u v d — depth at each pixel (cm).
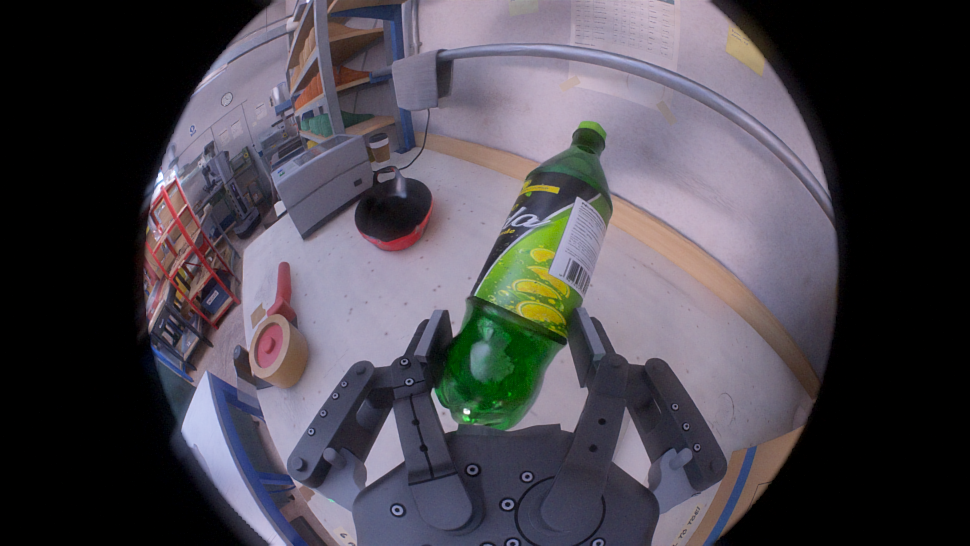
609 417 5.1
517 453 5.0
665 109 25.0
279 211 38.0
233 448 12.0
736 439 14.1
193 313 84.7
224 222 195.5
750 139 15.0
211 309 100.1
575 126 40.5
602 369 7.4
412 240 39.6
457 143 62.1
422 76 37.2
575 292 11.2
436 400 24.4
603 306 32.7
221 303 111.5
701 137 23.1
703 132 22.2
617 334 29.6
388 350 28.3
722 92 14.4
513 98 44.9
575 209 11.4
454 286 35.2
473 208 48.1
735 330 27.1
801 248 12.6
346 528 11.0
